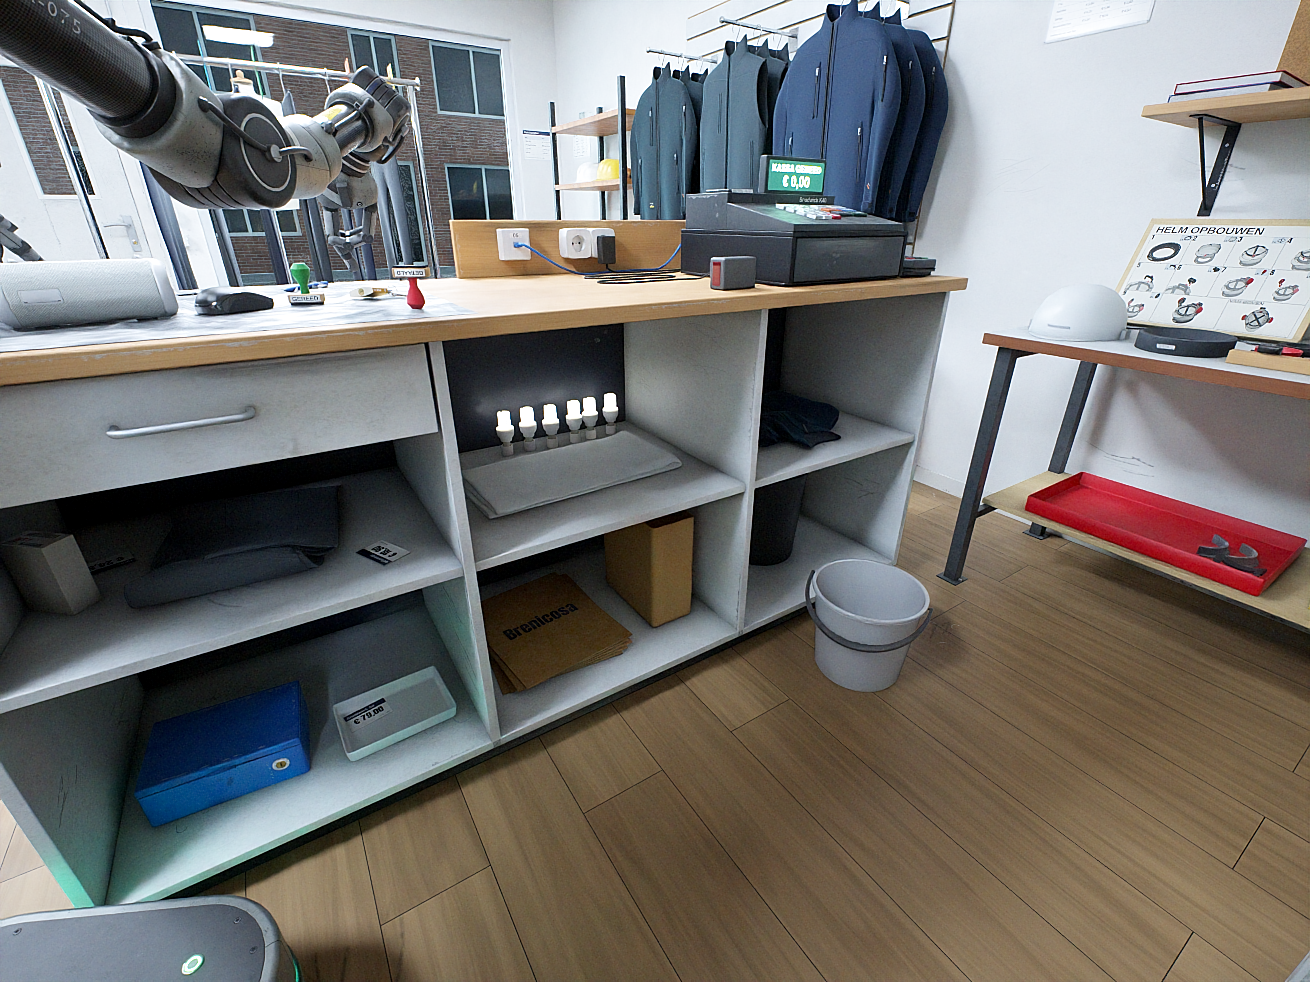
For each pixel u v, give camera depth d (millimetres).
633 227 1619
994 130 2089
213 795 1063
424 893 1030
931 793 1215
